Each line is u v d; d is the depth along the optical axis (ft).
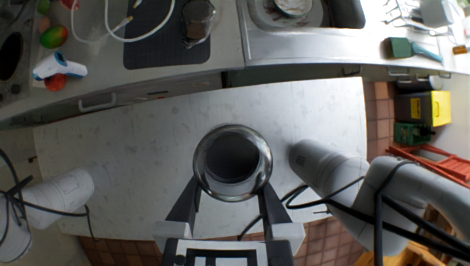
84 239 4.894
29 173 3.589
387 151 4.509
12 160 3.037
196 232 1.597
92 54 1.478
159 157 1.522
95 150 1.514
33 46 1.446
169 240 0.312
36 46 1.448
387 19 1.463
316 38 1.502
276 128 1.502
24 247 0.629
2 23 1.364
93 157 1.521
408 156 3.604
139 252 4.912
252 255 0.289
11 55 1.395
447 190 0.332
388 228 0.447
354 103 1.483
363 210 0.583
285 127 1.502
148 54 1.487
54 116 3.383
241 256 0.288
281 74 2.537
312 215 1.589
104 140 1.505
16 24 1.384
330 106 1.485
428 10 1.241
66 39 1.455
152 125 1.494
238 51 1.498
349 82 1.463
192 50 1.488
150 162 1.526
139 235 1.604
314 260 4.984
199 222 1.585
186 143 1.511
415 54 1.408
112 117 1.485
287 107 1.485
